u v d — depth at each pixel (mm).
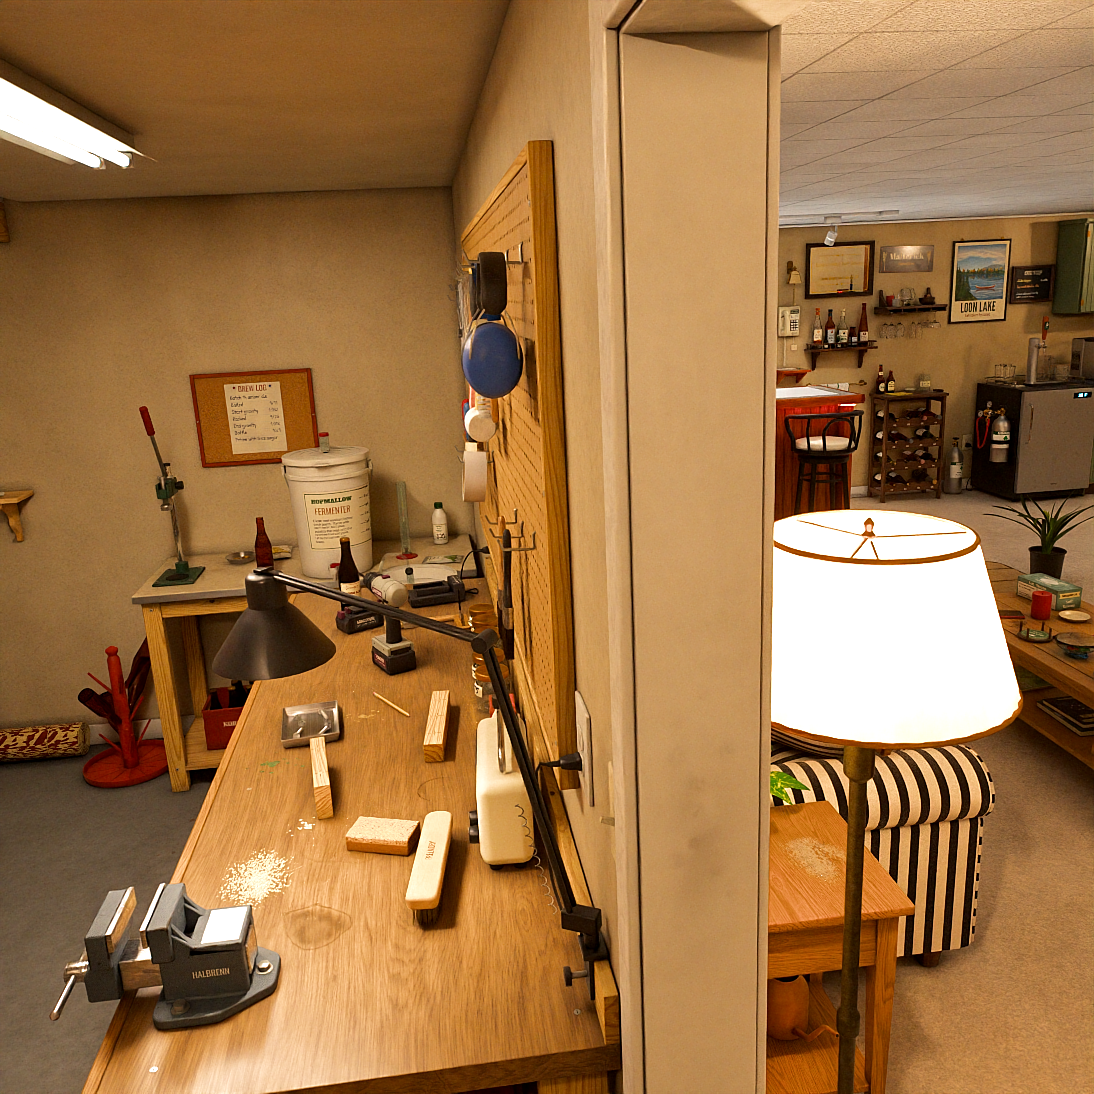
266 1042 1168
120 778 3738
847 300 7507
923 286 7558
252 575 1243
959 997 2399
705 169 772
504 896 1429
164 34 1487
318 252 3691
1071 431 7322
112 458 3785
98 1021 2465
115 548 3875
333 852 1566
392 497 3969
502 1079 1129
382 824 1588
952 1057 2217
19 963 2703
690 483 837
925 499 7723
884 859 2362
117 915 1216
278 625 1230
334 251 3697
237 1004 1217
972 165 3885
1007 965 2501
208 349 3728
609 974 1155
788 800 1937
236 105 2032
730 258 793
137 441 3781
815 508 6393
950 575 1166
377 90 1956
